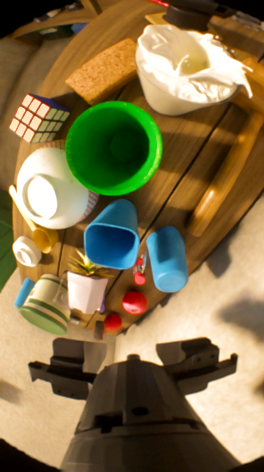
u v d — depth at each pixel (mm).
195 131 179
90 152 143
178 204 248
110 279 361
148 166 131
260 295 174
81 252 312
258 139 171
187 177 221
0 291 462
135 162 185
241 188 225
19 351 340
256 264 204
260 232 217
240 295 209
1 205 861
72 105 150
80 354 91
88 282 255
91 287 255
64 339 94
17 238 292
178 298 364
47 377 63
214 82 63
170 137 187
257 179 212
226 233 280
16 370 270
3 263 617
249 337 155
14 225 270
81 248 306
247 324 170
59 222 202
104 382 53
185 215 260
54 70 101
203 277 315
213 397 132
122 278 357
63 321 301
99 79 113
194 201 244
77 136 109
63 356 88
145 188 234
